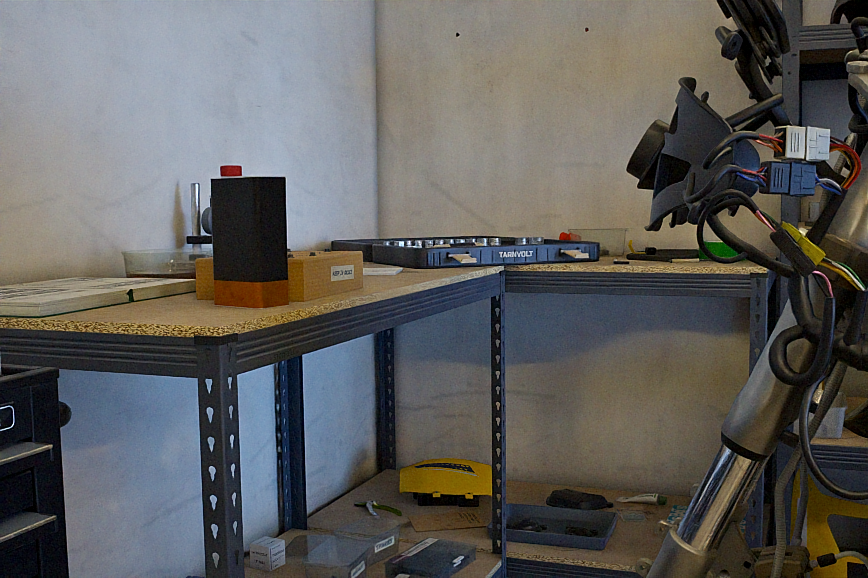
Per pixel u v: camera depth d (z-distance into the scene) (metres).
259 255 1.407
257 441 2.477
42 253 1.768
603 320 2.895
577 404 2.946
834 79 2.581
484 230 3.008
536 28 2.894
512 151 2.954
